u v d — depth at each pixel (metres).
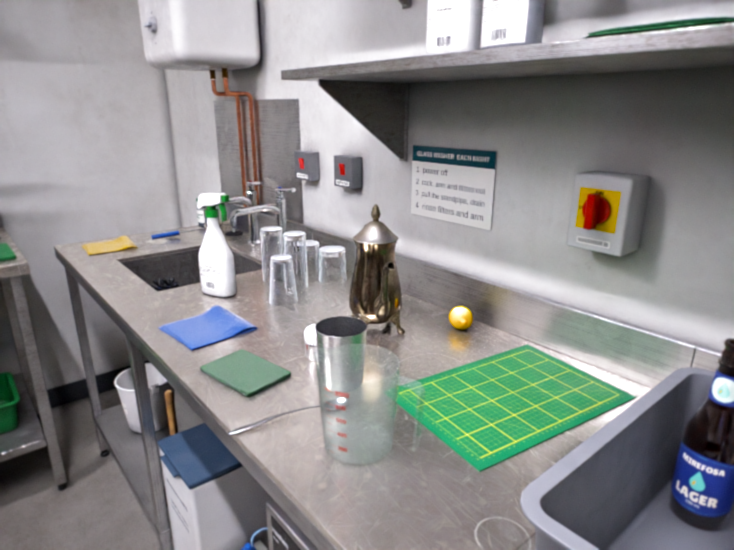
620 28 0.634
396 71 0.850
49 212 2.250
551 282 1.039
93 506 1.844
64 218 2.293
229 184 2.105
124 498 1.882
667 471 0.656
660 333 0.884
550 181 0.996
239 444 0.766
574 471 0.478
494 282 1.143
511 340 1.088
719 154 0.773
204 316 1.198
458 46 0.867
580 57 0.615
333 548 0.593
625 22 0.837
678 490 0.605
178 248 1.800
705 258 0.815
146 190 2.490
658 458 0.625
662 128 0.826
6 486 1.941
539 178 1.013
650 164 0.851
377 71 0.878
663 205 0.848
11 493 1.906
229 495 1.315
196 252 1.835
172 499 1.399
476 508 0.631
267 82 1.724
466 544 0.579
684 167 0.813
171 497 1.403
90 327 2.475
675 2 0.778
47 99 2.147
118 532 1.731
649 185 0.858
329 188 1.569
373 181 1.403
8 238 1.936
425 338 1.097
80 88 2.214
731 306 0.801
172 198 2.580
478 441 0.754
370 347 1.056
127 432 1.943
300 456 0.725
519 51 0.667
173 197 2.582
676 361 0.862
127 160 2.403
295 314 1.224
